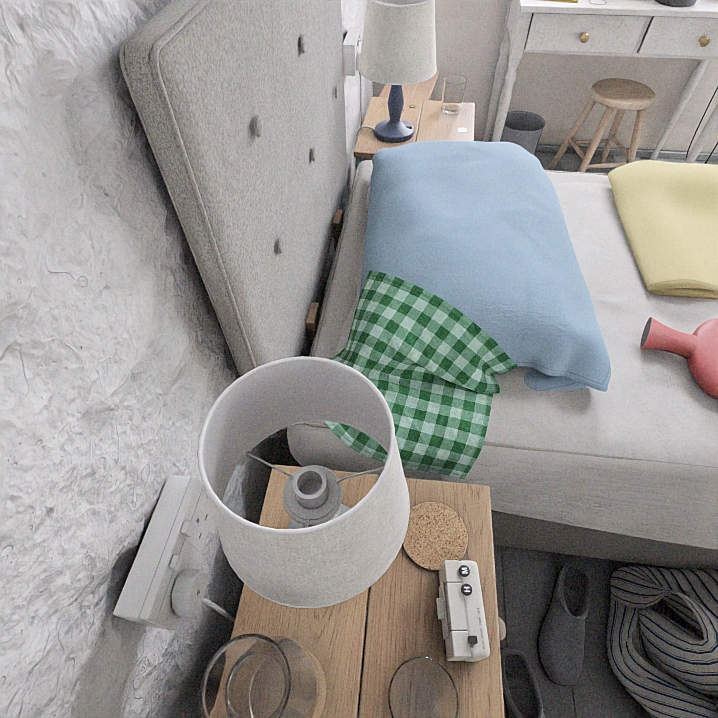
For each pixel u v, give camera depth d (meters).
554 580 1.173
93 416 0.405
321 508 0.496
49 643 0.381
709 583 1.041
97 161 0.392
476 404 0.795
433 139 1.404
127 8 0.403
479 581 0.587
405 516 0.494
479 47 2.130
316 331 0.941
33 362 0.340
